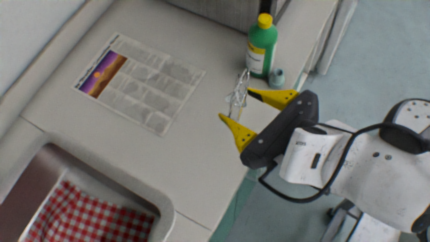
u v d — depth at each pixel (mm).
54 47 936
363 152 423
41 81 947
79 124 903
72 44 999
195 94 932
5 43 791
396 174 385
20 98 897
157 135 885
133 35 1021
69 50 999
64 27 941
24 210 917
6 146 879
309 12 1047
